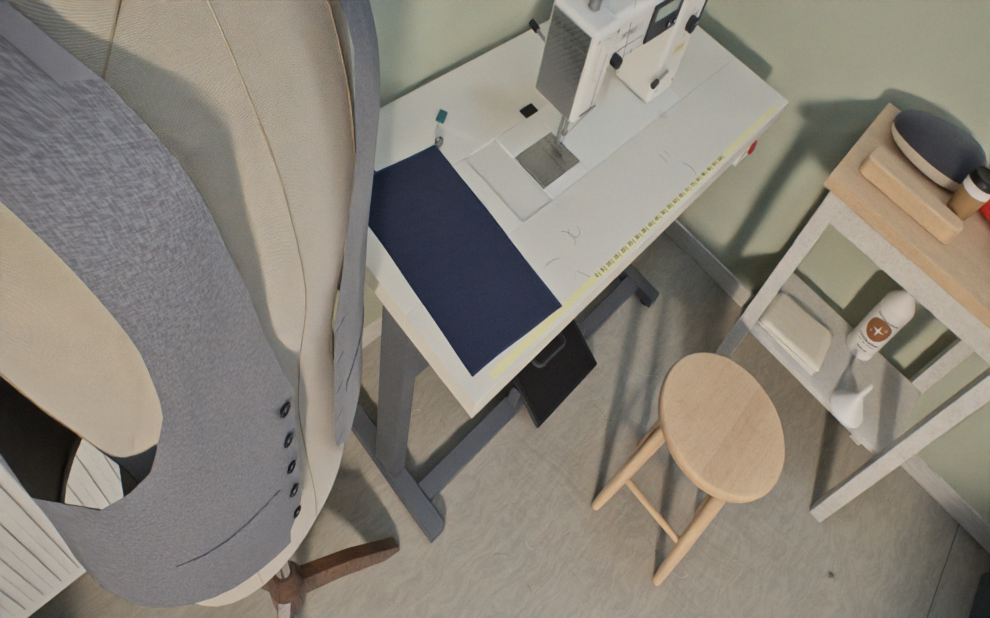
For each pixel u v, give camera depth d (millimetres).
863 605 1775
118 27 336
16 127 303
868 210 1379
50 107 307
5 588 1105
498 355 1015
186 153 374
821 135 1820
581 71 1105
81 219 315
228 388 467
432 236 1112
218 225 405
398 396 1334
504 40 1510
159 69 352
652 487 1821
